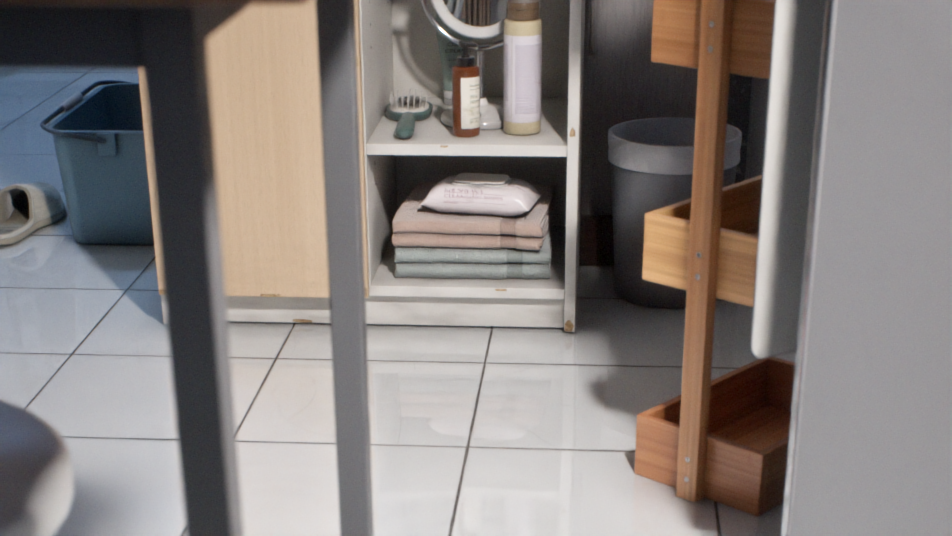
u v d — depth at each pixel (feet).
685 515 6.128
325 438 6.825
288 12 7.343
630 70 8.523
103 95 10.136
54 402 7.221
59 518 2.923
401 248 7.978
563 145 7.572
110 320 8.211
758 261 4.967
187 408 2.646
